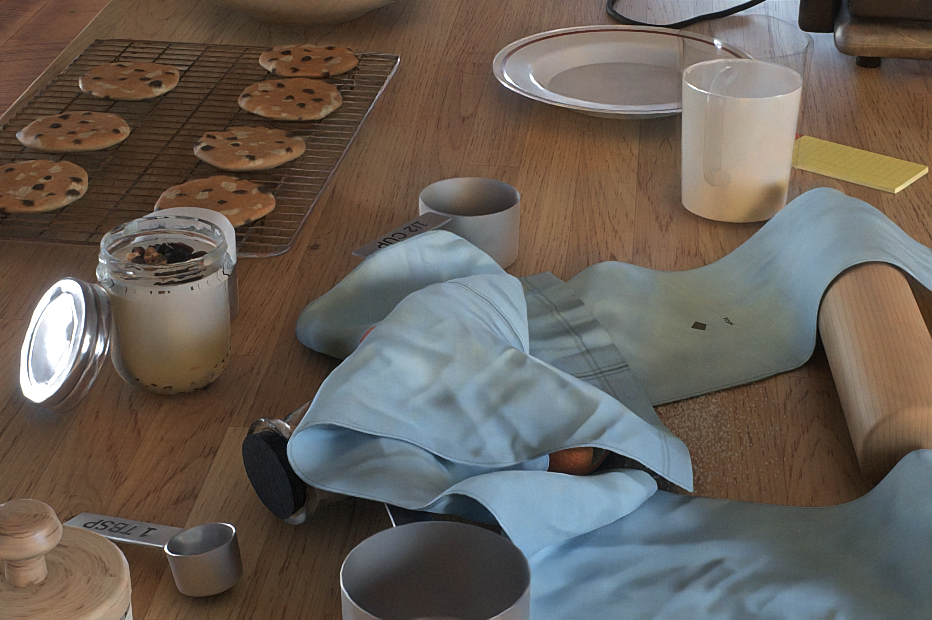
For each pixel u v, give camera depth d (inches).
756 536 35.11
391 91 57.76
